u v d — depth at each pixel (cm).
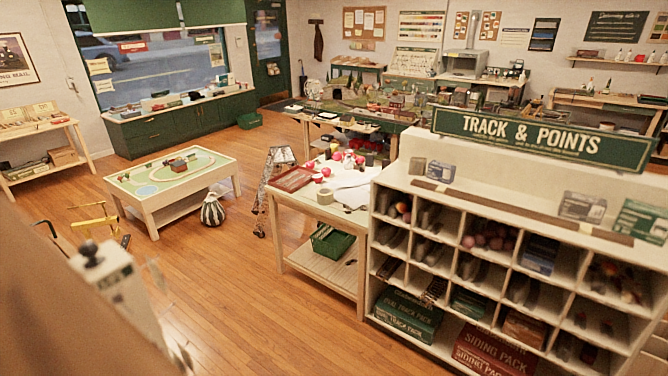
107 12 419.8
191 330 237.0
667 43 435.3
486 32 554.0
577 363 156.1
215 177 362.7
